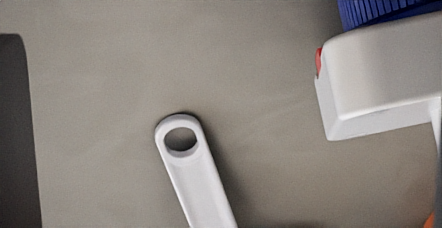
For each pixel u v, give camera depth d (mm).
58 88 352
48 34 331
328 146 409
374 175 432
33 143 100
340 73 277
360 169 427
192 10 336
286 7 343
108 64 347
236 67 362
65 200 402
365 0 299
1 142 86
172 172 390
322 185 430
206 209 407
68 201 403
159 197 413
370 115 282
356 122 296
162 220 426
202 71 360
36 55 337
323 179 427
